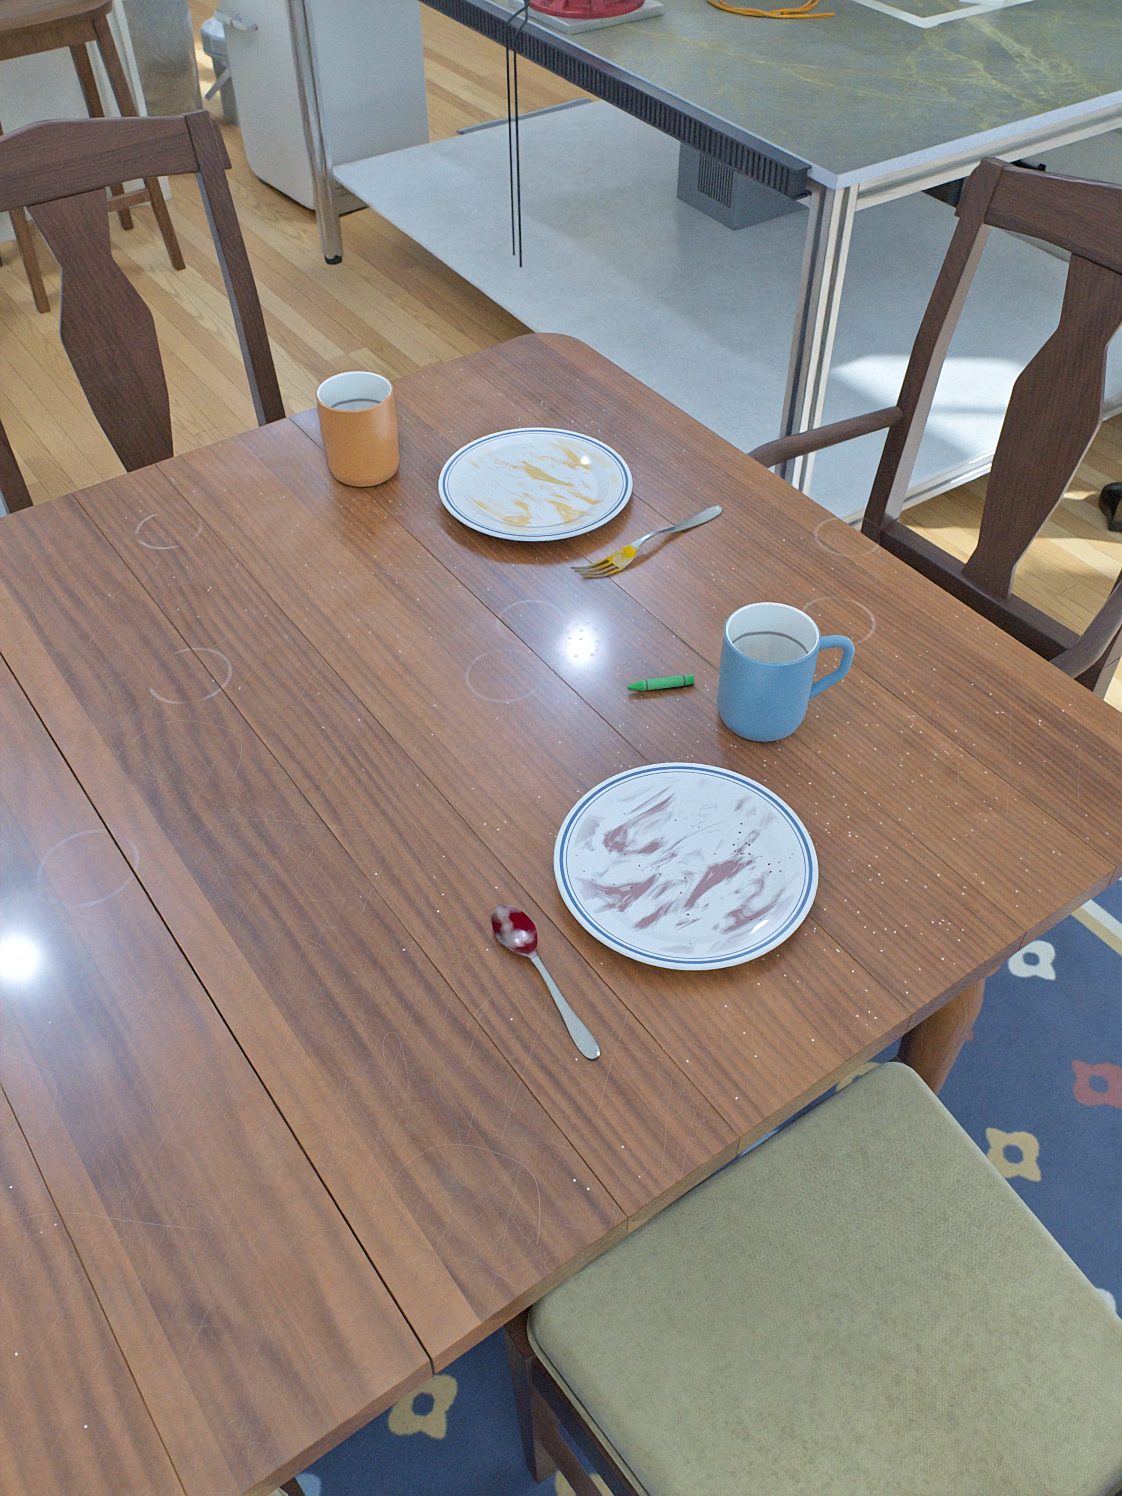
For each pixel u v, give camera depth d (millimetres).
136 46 3725
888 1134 1186
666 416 1504
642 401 1527
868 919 997
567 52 2104
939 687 1181
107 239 1610
